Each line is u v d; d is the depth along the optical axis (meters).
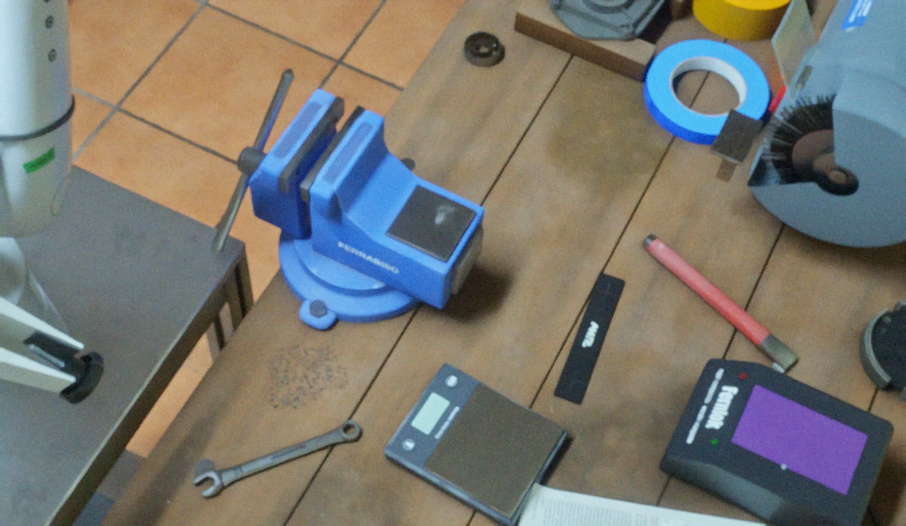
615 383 1.170
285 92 1.179
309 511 1.089
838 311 1.224
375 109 2.458
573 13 1.352
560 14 1.352
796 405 1.098
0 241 1.119
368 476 1.108
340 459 1.116
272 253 2.277
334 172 1.089
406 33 2.562
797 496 1.056
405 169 1.148
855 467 1.072
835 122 1.081
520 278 1.222
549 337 1.191
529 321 1.198
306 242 1.188
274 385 1.148
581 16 1.350
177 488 1.093
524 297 1.211
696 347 1.194
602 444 1.137
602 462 1.128
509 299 1.209
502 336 1.188
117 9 2.549
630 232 1.257
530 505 1.097
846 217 1.165
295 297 1.197
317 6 2.585
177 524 1.077
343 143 1.106
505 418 1.123
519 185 1.278
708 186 1.291
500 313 1.201
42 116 0.883
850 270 1.249
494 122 1.317
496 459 1.103
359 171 1.106
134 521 1.075
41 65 0.864
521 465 1.101
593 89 1.348
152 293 1.187
